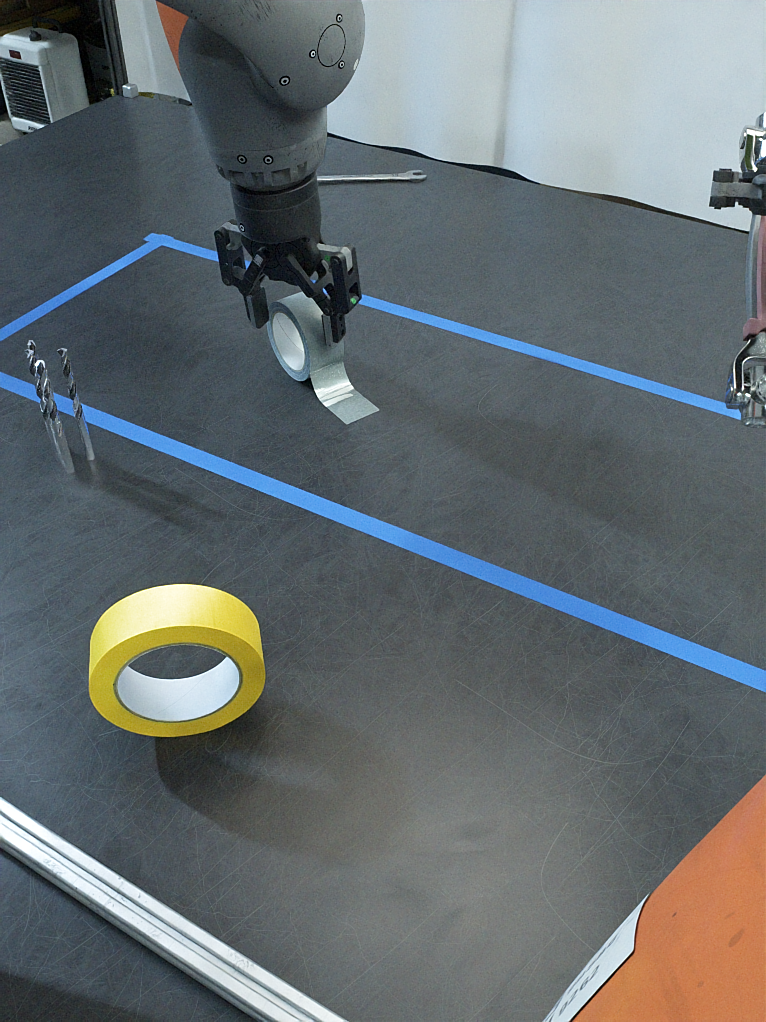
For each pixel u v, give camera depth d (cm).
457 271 111.5
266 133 72.9
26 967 52.5
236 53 66.3
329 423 89.7
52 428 83.2
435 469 84.7
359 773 61.9
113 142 141.8
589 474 84.1
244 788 61.0
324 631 70.8
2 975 52.2
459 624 71.3
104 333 101.7
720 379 95.0
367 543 77.7
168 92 156.8
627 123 120.5
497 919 54.6
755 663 68.4
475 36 123.3
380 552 77.0
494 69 125.6
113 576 75.0
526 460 85.6
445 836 58.5
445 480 83.6
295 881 56.4
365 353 98.6
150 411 91.2
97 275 111.2
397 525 79.3
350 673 67.9
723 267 112.3
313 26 64.5
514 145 130.9
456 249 115.6
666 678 67.4
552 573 75.2
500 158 133.4
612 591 73.7
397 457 85.9
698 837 58.3
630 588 73.9
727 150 115.1
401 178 130.2
